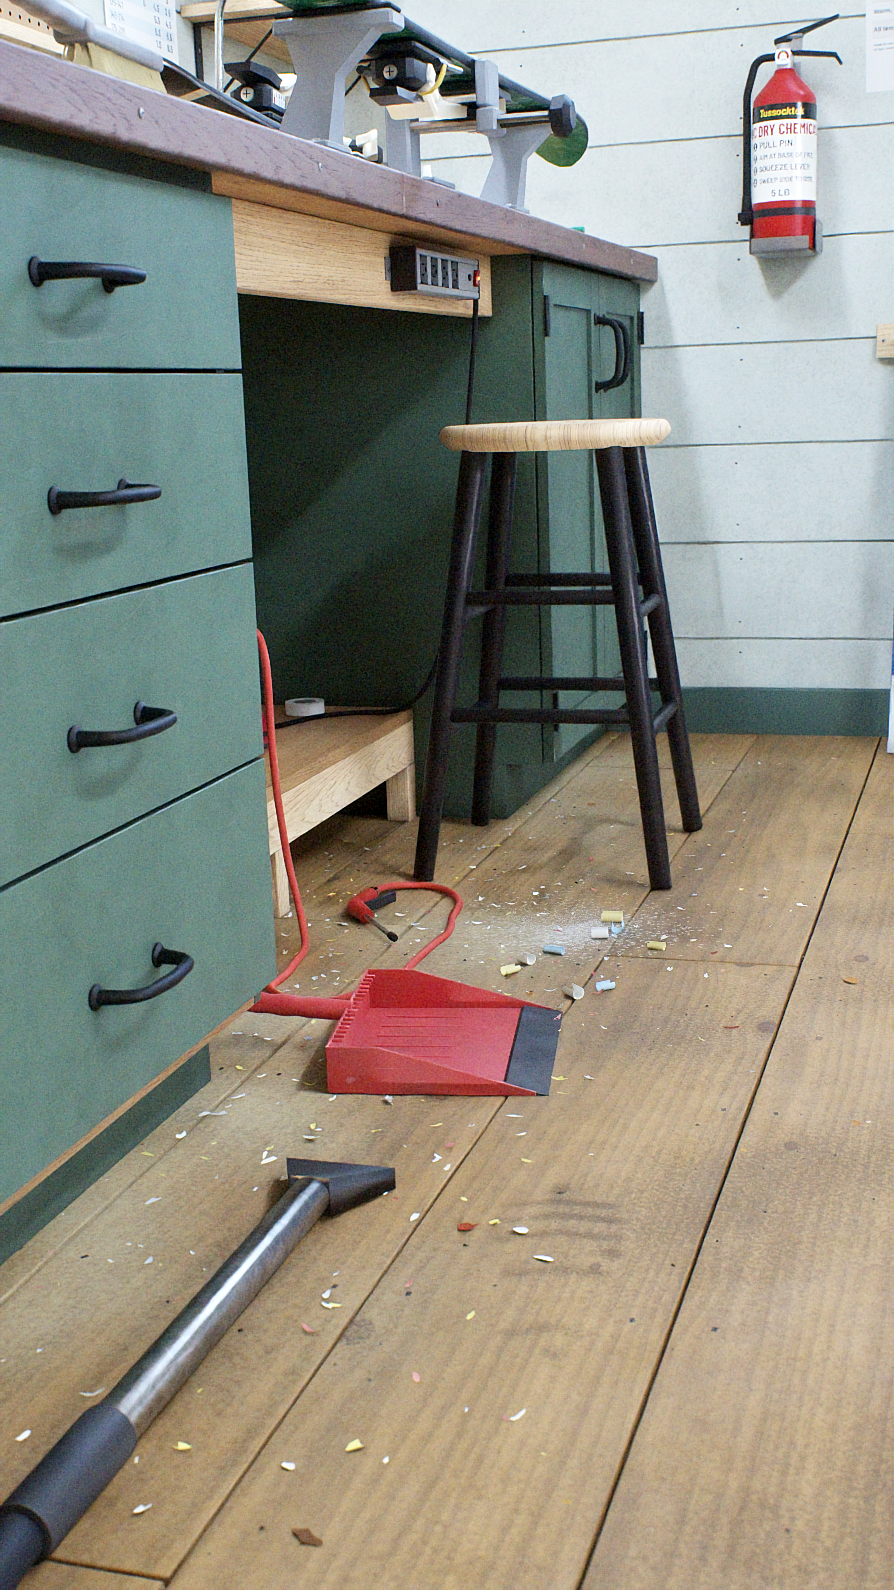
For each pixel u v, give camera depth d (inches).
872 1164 61.32
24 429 50.14
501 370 106.88
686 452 135.03
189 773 61.05
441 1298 53.31
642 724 94.88
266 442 112.24
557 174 133.42
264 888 67.62
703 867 99.99
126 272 51.76
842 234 128.69
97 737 53.04
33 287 50.37
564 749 113.71
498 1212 58.77
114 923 56.16
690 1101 67.31
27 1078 51.36
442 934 88.09
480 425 101.93
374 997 78.46
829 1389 47.72
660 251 132.42
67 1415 47.93
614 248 117.83
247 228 72.05
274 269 74.81
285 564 113.63
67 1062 53.56
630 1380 48.51
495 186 95.81
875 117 126.14
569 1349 50.20
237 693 64.69
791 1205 58.49
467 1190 60.49
